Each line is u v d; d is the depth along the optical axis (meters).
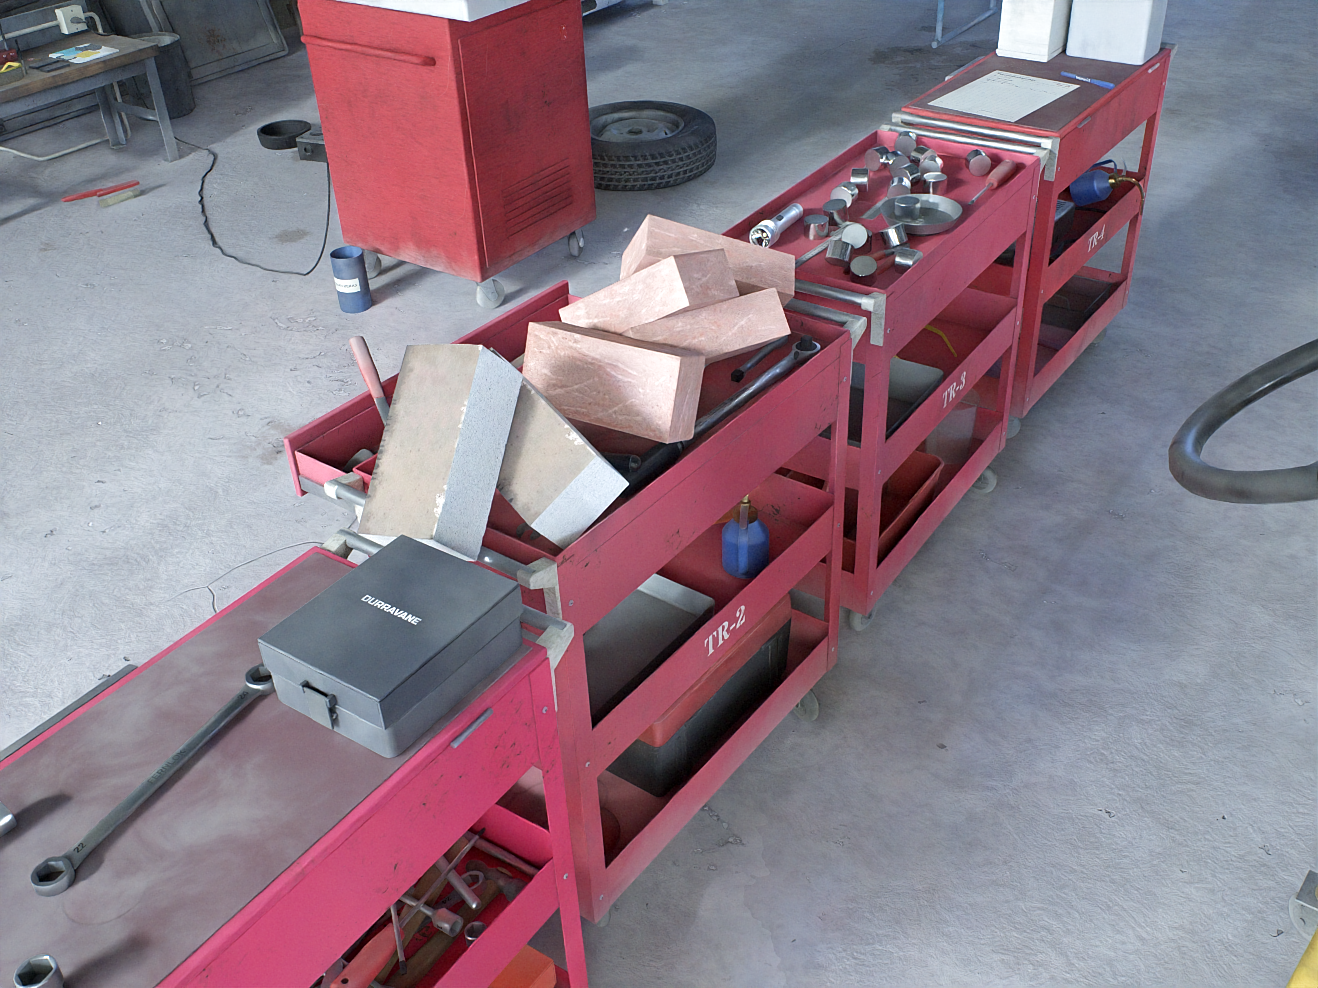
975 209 2.437
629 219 4.399
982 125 2.756
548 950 2.011
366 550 1.579
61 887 1.156
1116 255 4.006
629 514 1.647
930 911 2.042
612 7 6.745
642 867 1.997
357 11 3.493
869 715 2.404
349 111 3.706
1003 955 1.970
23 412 3.473
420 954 1.536
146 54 4.812
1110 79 2.941
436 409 1.534
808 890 2.084
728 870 2.124
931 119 2.772
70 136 5.369
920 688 2.458
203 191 4.782
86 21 4.875
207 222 4.531
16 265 4.289
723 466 1.806
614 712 1.776
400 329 3.788
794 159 4.806
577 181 3.950
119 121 5.191
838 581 2.264
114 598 2.788
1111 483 2.992
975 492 2.985
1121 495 2.951
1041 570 2.738
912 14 6.395
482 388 1.538
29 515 3.065
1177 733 2.335
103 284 4.135
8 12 5.325
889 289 2.113
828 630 2.302
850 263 2.262
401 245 3.860
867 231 2.295
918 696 2.440
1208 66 5.522
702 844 2.170
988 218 2.418
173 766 1.268
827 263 2.266
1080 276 3.513
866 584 2.441
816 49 5.967
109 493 3.129
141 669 1.408
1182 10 6.257
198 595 2.785
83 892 1.159
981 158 2.551
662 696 1.874
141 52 4.793
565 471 1.539
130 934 1.120
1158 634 2.557
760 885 2.096
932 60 5.753
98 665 2.609
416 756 1.284
